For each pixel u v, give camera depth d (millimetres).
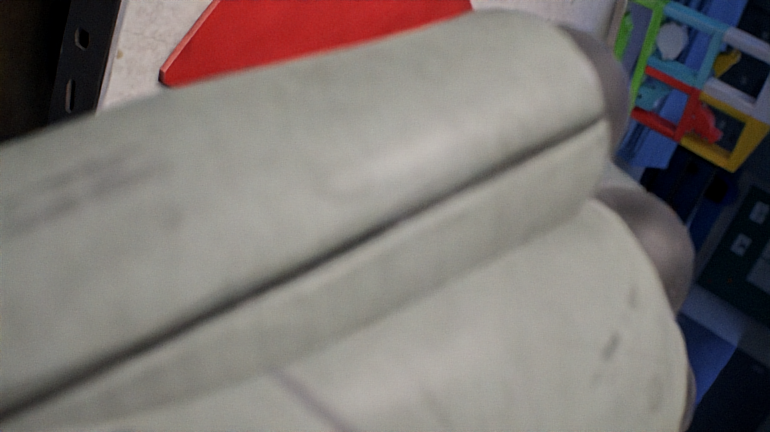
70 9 231
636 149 787
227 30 241
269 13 254
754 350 4446
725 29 527
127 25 210
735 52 535
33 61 714
